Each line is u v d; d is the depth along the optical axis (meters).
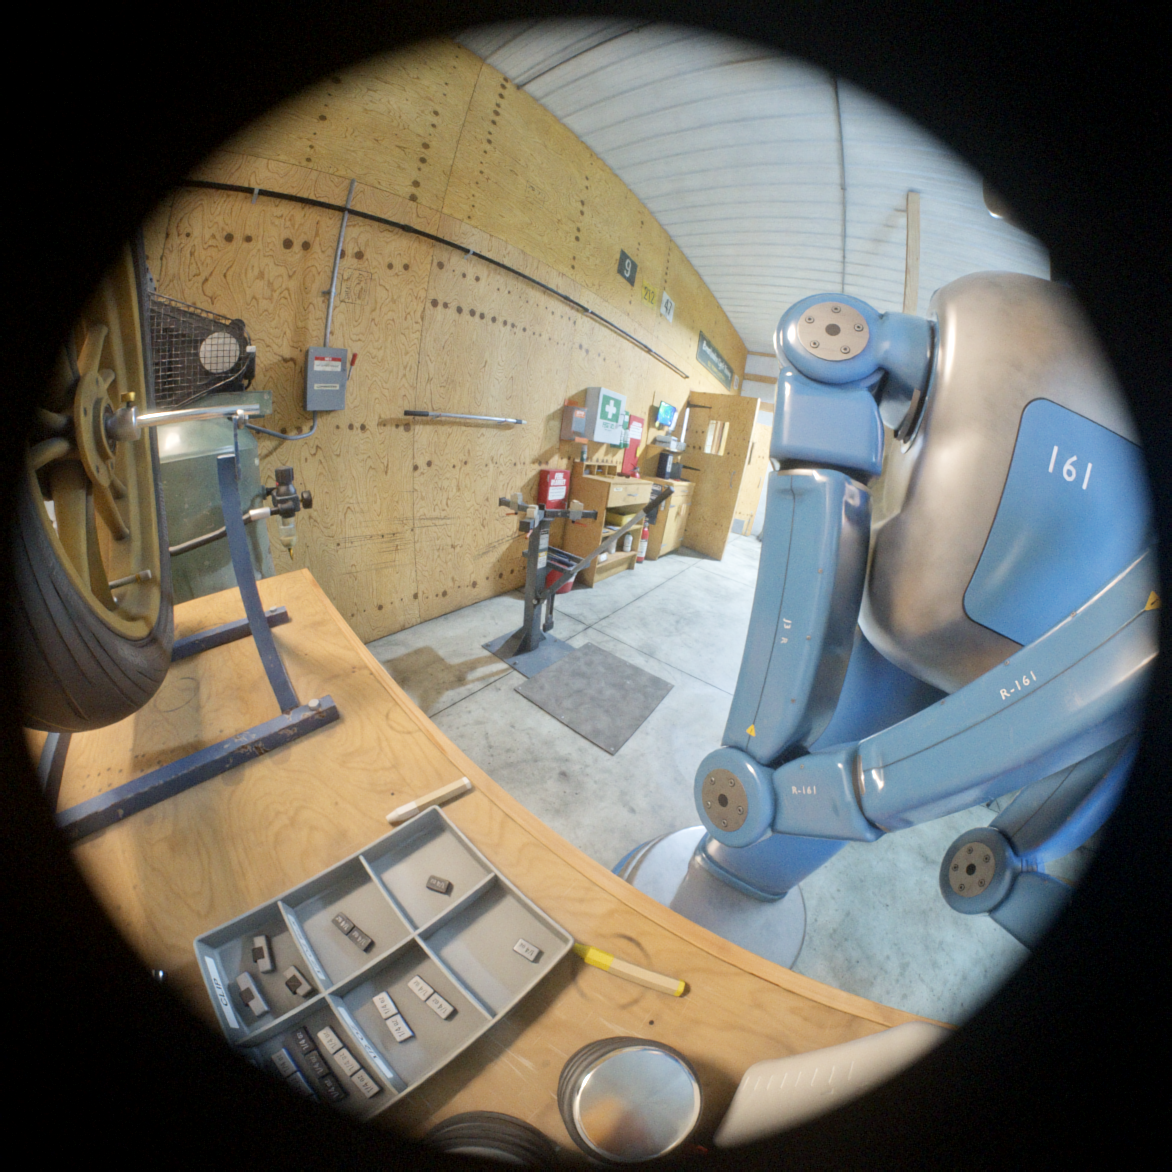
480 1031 0.109
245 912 0.135
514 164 1.139
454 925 0.189
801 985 0.146
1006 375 0.113
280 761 0.277
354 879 0.199
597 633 2.329
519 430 2.181
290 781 0.262
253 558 0.762
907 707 0.383
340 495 1.420
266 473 1.090
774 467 0.312
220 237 0.484
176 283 0.457
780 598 0.287
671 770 1.359
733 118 0.859
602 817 1.127
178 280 0.457
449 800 0.300
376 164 0.715
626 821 1.119
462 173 1.003
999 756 0.104
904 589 0.222
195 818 0.178
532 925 0.201
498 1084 0.087
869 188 0.983
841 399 0.226
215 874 0.147
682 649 2.276
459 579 2.255
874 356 0.199
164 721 0.246
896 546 0.228
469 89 0.663
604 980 0.166
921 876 0.765
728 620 2.772
